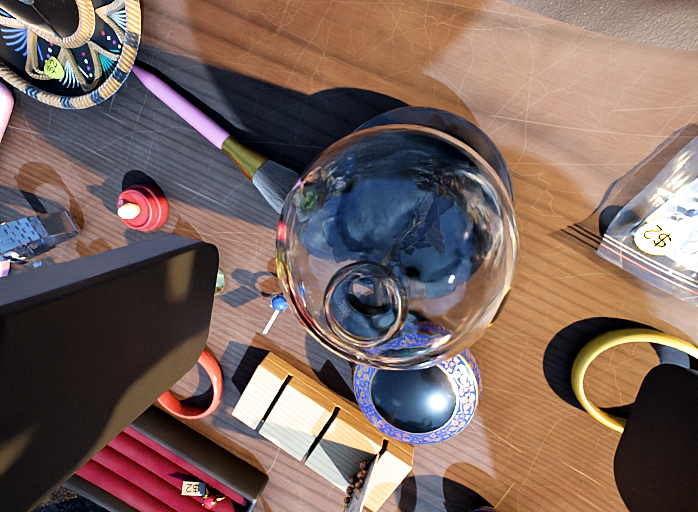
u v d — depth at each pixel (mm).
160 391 60
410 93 278
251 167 294
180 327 62
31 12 292
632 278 275
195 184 337
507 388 316
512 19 253
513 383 314
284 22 287
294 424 345
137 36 294
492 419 326
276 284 342
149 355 55
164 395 396
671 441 56
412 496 364
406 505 368
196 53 308
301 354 354
